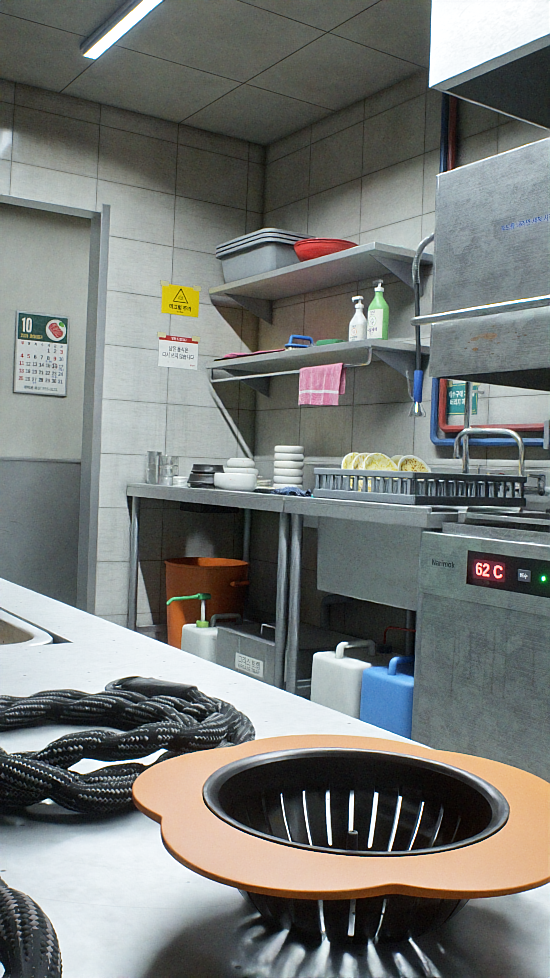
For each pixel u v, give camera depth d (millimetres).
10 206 5297
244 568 4213
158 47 3596
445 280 2544
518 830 216
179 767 254
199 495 3738
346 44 3512
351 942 211
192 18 3346
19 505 5396
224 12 3292
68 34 3502
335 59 3648
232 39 3506
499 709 2350
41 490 5467
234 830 210
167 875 246
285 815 266
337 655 3092
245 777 257
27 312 5371
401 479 2789
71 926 216
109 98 4130
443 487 2872
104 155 4213
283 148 4554
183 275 4461
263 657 3503
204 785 238
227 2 3218
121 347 4298
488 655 2387
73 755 298
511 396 3294
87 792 283
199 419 4539
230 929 218
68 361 5530
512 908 234
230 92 4020
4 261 5292
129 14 3238
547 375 2852
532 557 2269
